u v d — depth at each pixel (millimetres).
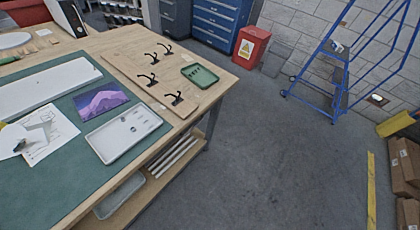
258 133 1584
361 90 1876
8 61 596
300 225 1072
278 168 1355
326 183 1314
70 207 322
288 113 1846
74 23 1136
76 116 478
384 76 1646
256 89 2069
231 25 2129
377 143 1723
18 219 290
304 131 1689
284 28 2056
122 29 934
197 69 740
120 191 855
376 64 1578
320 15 1721
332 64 1933
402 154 1469
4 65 592
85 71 603
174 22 2393
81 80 566
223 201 1122
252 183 1238
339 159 1501
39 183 341
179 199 1092
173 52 821
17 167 354
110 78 617
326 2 1618
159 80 627
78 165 383
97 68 649
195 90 643
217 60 2426
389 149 1668
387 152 1650
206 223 1016
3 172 341
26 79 532
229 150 1411
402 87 1588
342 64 1859
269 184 1250
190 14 2500
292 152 1485
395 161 1499
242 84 2098
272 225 1054
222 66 2329
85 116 479
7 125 367
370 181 1377
